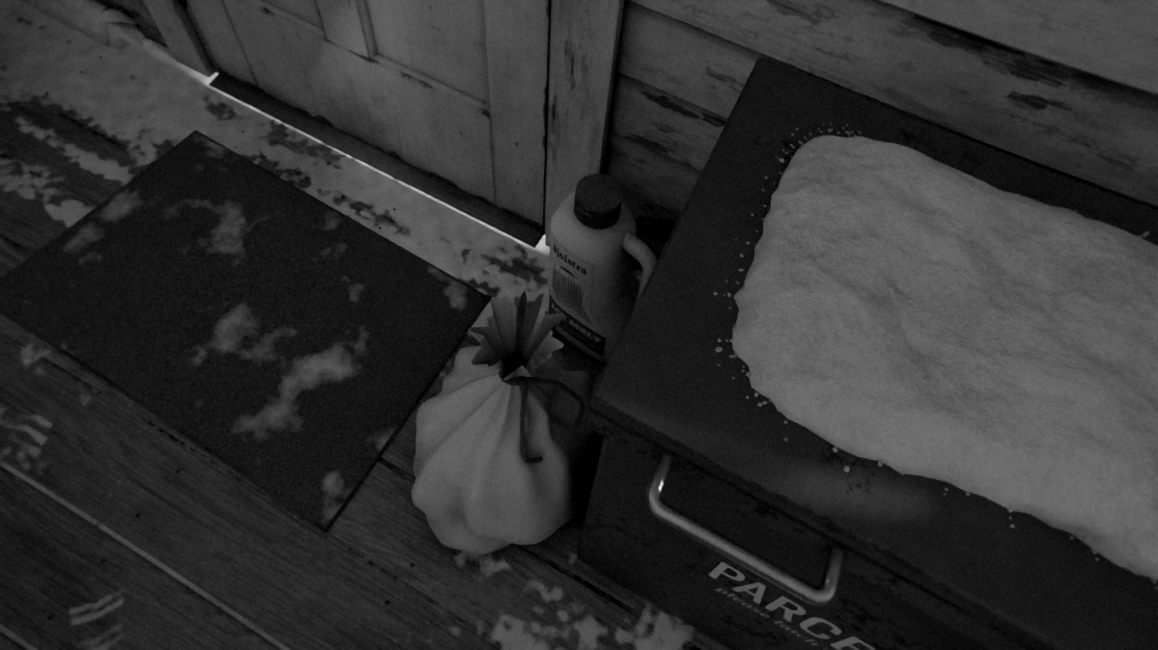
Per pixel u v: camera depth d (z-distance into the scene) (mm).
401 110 1228
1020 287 525
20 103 1353
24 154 1285
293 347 1107
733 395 483
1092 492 439
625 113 977
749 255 555
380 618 910
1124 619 423
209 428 1022
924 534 440
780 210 572
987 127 736
